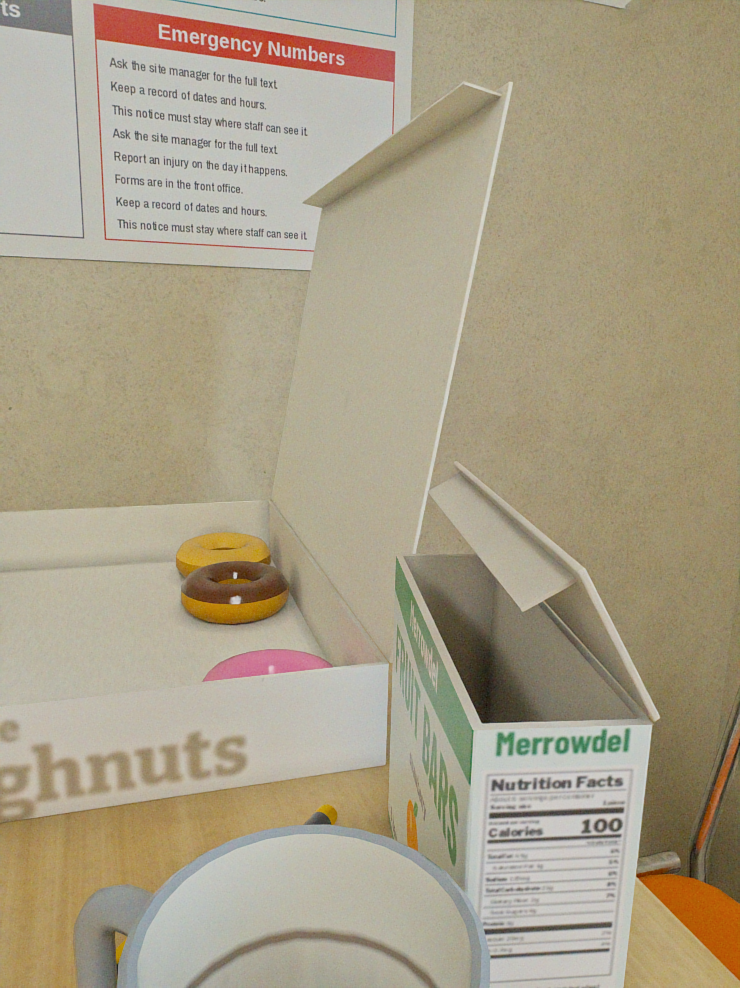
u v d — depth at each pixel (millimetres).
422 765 265
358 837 204
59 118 697
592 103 885
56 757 352
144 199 736
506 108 350
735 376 1046
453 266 382
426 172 440
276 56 752
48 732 349
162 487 800
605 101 891
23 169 695
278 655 458
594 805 198
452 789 215
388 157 492
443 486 320
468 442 919
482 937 170
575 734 193
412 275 439
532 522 976
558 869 201
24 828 349
